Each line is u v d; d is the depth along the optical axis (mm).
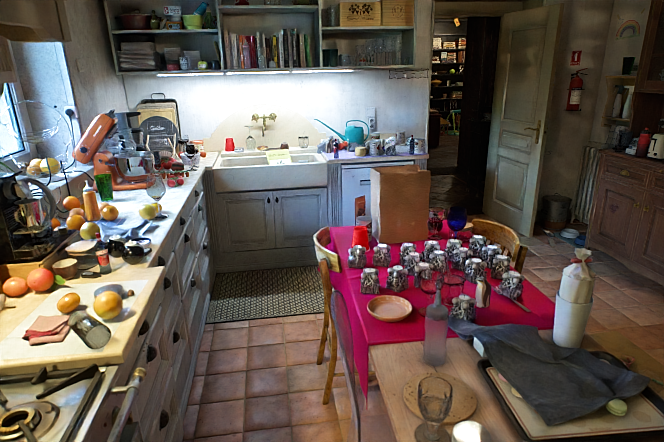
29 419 963
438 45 10419
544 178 4521
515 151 4274
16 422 986
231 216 3538
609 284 3322
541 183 4534
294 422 2102
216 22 3608
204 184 3408
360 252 1913
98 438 1001
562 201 4290
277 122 3912
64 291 1480
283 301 3181
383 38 3842
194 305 2605
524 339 1309
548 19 3685
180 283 2262
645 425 1069
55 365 1134
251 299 3218
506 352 1308
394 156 3543
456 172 6808
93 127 2581
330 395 2270
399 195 2127
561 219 4359
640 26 3766
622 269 3556
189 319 2452
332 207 3631
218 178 3381
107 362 1154
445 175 6669
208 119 3846
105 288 1422
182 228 2446
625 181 3408
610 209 3583
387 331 1477
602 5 4031
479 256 2025
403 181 2105
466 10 4175
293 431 2051
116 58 3275
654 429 1057
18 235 1507
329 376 2160
